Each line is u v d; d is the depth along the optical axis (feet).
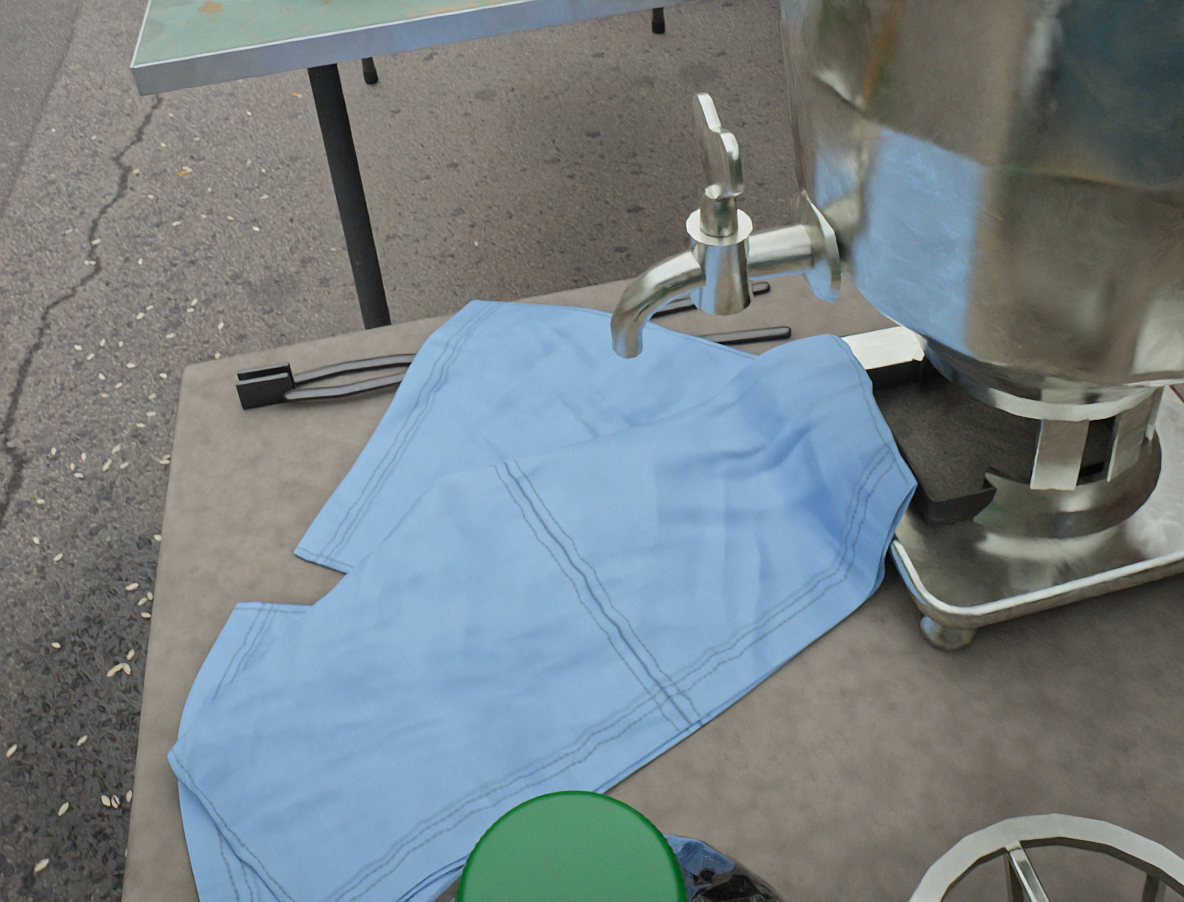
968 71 1.174
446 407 2.110
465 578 1.738
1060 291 1.244
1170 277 1.194
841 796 1.460
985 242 1.248
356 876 1.415
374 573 1.729
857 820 1.431
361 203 2.915
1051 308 1.263
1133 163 1.124
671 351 2.161
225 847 1.478
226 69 2.345
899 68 1.234
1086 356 1.278
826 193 1.456
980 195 1.219
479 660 1.644
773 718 1.564
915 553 1.637
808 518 1.806
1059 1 1.094
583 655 1.669
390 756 1.541
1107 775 1.436
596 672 1.646
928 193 1.277
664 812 1.471
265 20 2.424
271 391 2.163
